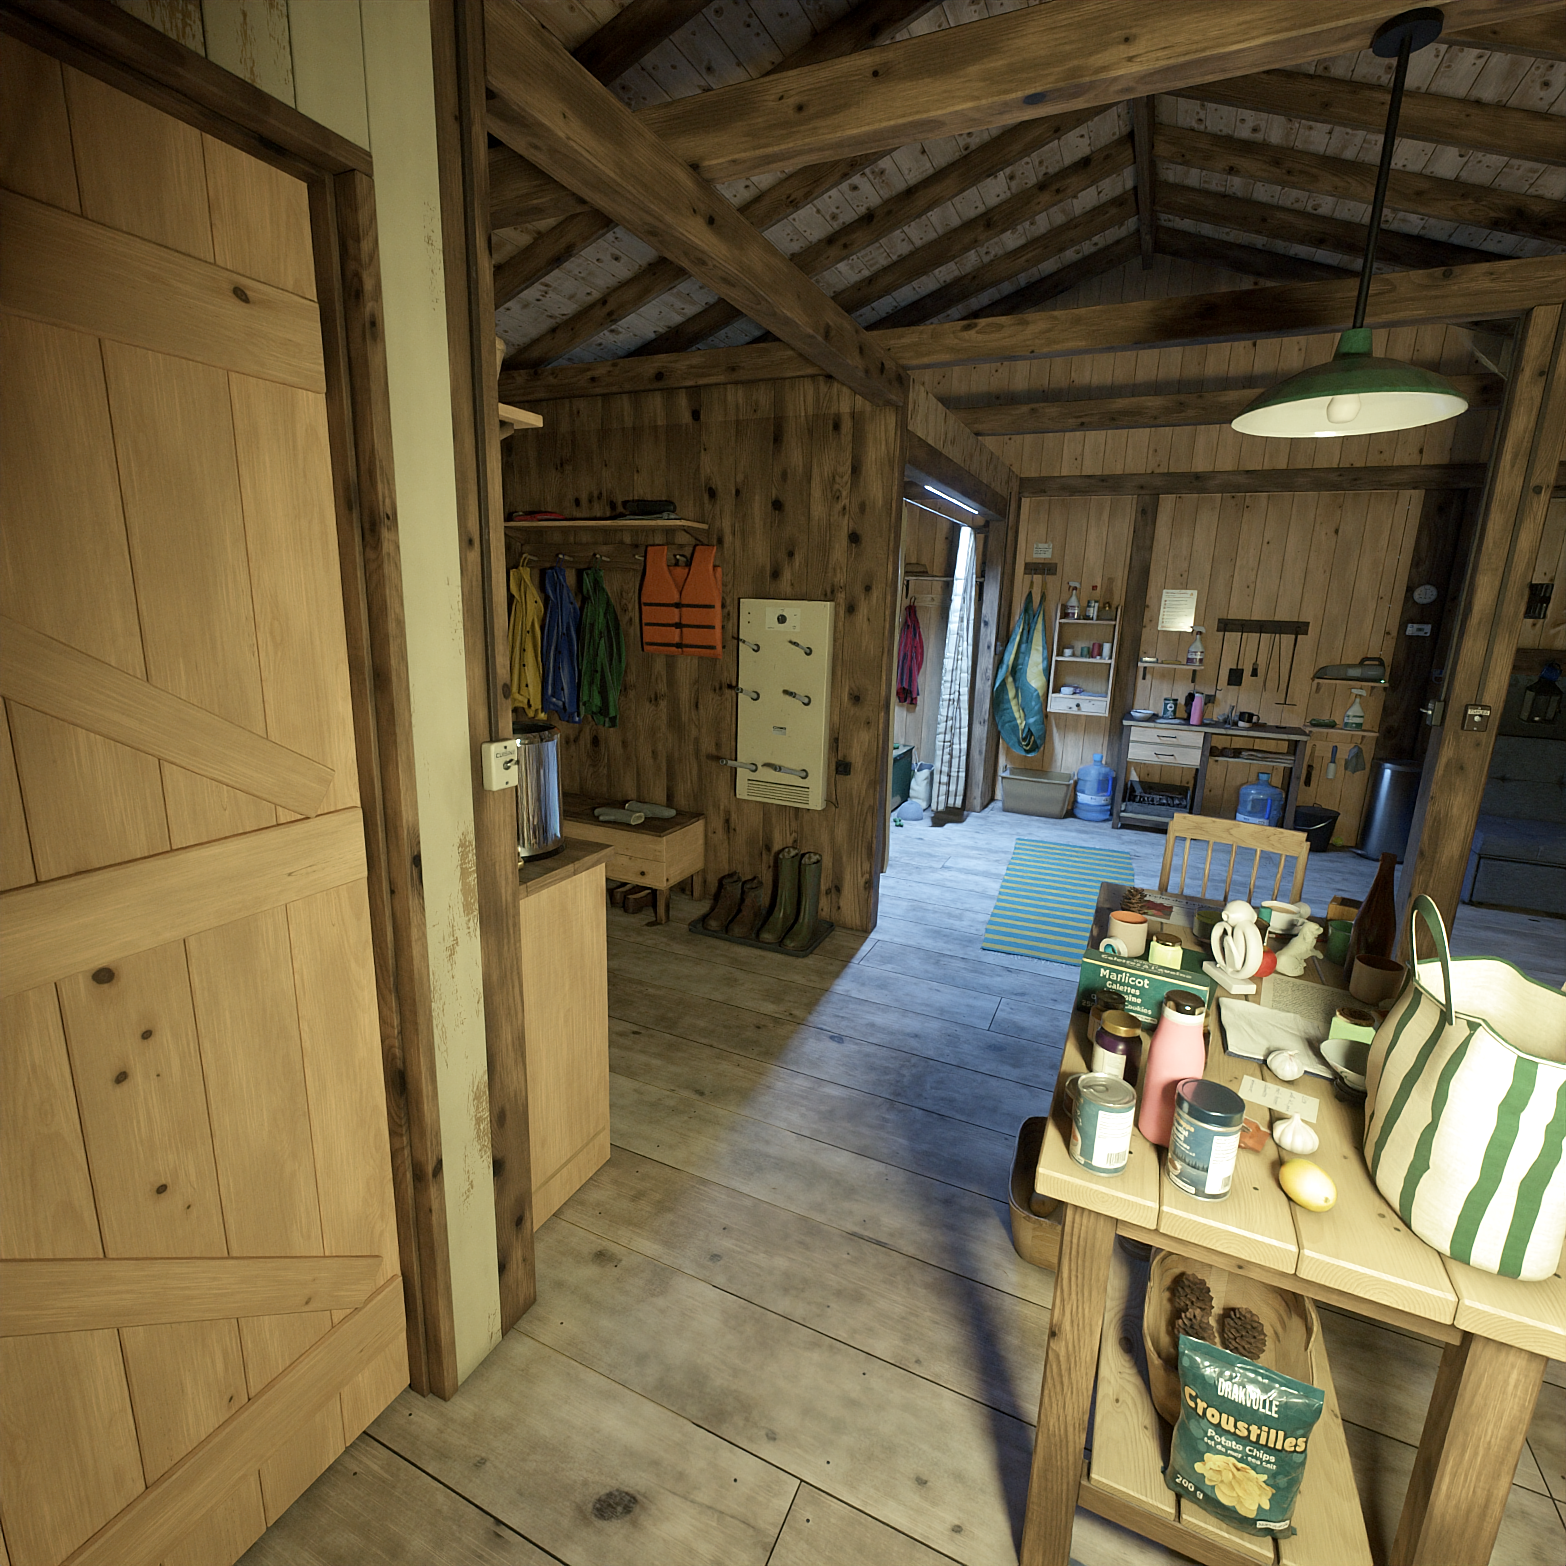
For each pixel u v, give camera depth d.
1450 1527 1.006
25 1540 0.995
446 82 1.192
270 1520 1.307
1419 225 4.107
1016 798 5.955
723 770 3.927
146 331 0.942
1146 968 1.456
